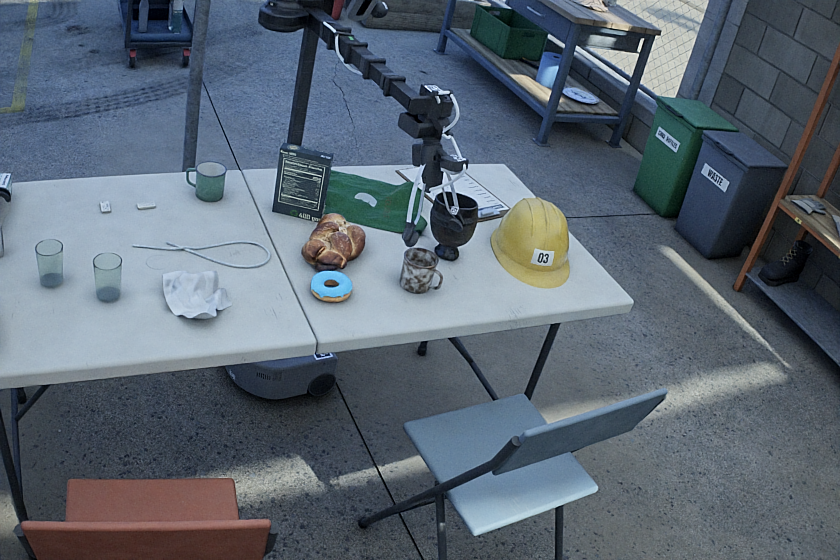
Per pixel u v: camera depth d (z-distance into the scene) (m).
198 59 2.982
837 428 3.002
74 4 5.265
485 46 5.465
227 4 5.821
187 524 1.092
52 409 2.201
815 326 3.433
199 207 1.959
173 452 2.202
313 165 1.933
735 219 3.862
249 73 4.693
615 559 2.231
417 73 5.300
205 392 2.438
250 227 1.935
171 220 1.883
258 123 4.127
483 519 1.684
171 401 2.367
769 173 3.742
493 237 2.140
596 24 4.323
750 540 2.387
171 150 3.685
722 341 3.362
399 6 5.956
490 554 2.163
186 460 2.190
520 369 2.898
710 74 4.366
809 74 3.712
